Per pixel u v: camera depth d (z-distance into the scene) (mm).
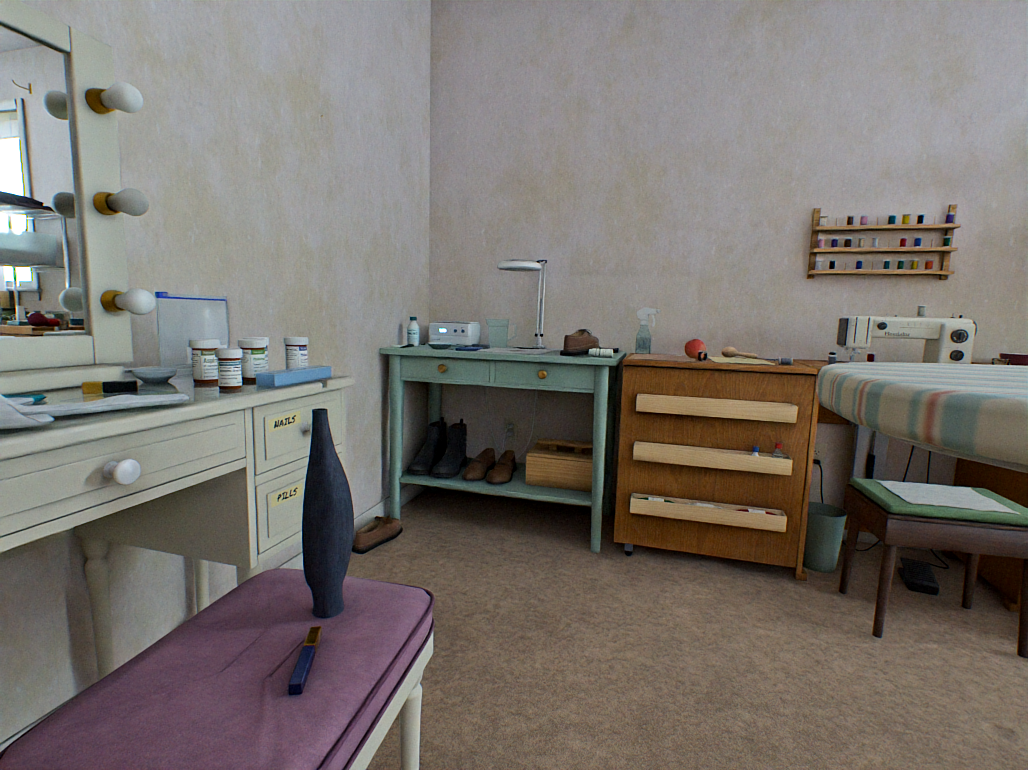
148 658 670
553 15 2312
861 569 1962
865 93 2025
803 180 2117
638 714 1212
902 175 2022
